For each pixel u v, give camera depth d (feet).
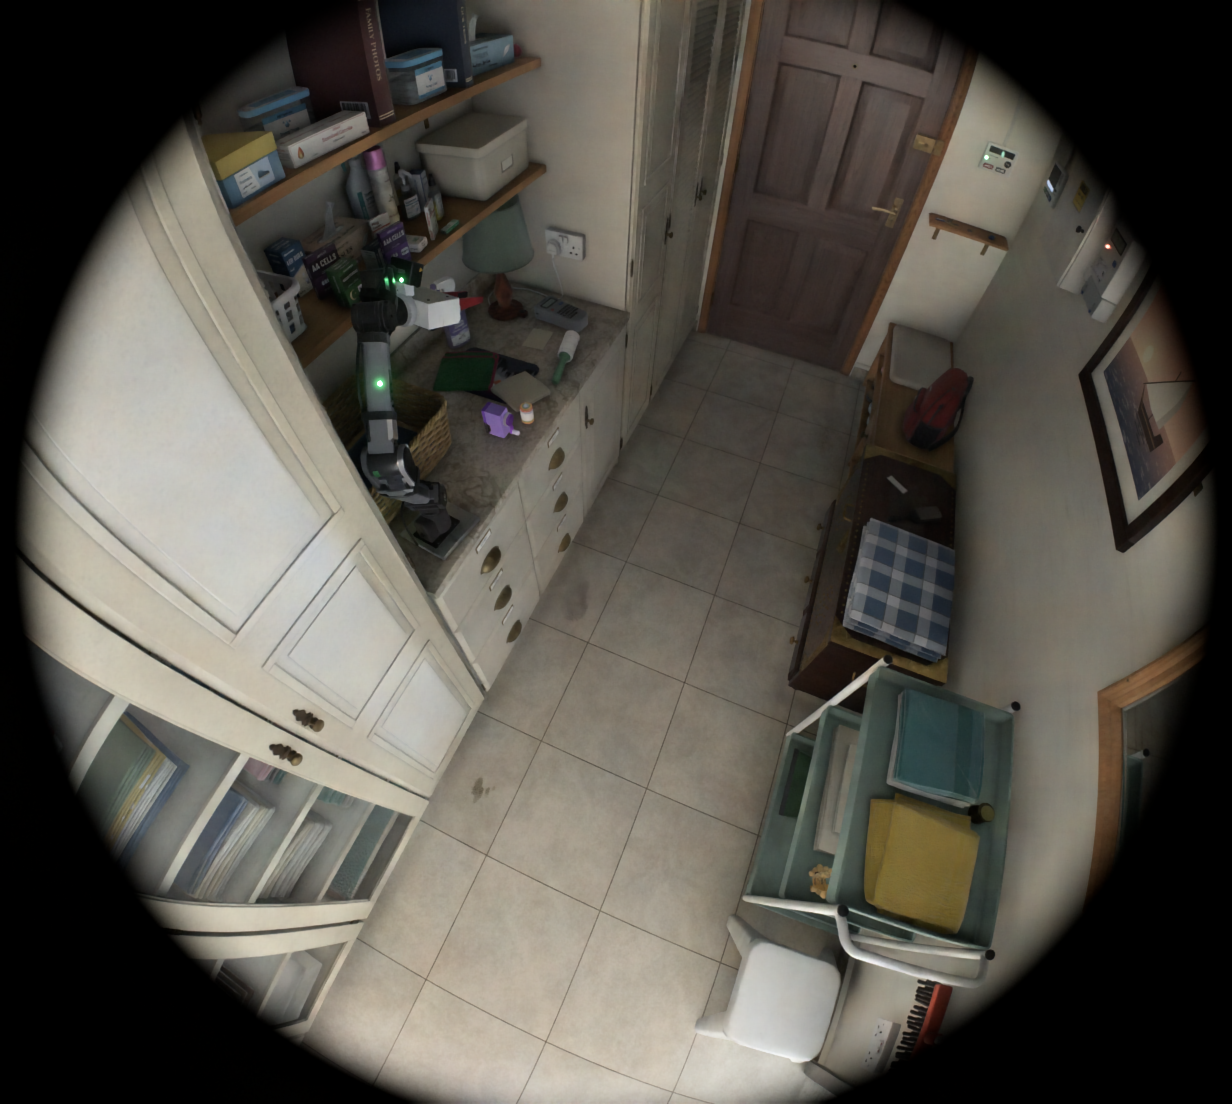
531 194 5.752
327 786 3.631
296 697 2.997
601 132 4.934
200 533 2.045
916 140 6.904
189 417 1.833
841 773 4.746
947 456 7.377
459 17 3.437
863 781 3.816
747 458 9.163
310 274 3.677
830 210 8.334
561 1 4.060
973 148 6.696
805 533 8.300
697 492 8.696
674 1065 4.549
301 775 3.284
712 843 5.816
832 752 4.905
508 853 5.687
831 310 9.694
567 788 6.111
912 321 9.171
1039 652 4.078
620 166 5.143
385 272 3.146
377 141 3.305
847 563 5.996
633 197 5.387
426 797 5.638
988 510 5.911
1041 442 5.125
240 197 2.619
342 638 3.253
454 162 4.578
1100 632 3.405
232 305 1.845
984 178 6.940
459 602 4.758
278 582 2.572
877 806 3.664
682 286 8.726
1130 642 3.054
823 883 4.331
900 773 3.646
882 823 3.581
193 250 1.611
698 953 5.178
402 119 3.416
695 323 11.023
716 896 5.502
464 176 4.665
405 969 4.960
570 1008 4.848
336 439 2.679
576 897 5.463
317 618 2.960
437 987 4.886
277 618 2.656
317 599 2.900
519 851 5.705
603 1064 4.545
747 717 6.651
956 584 6.127
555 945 5.186
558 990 4.941
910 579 5.600
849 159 7.607
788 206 8.547
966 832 3.484
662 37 4.405
